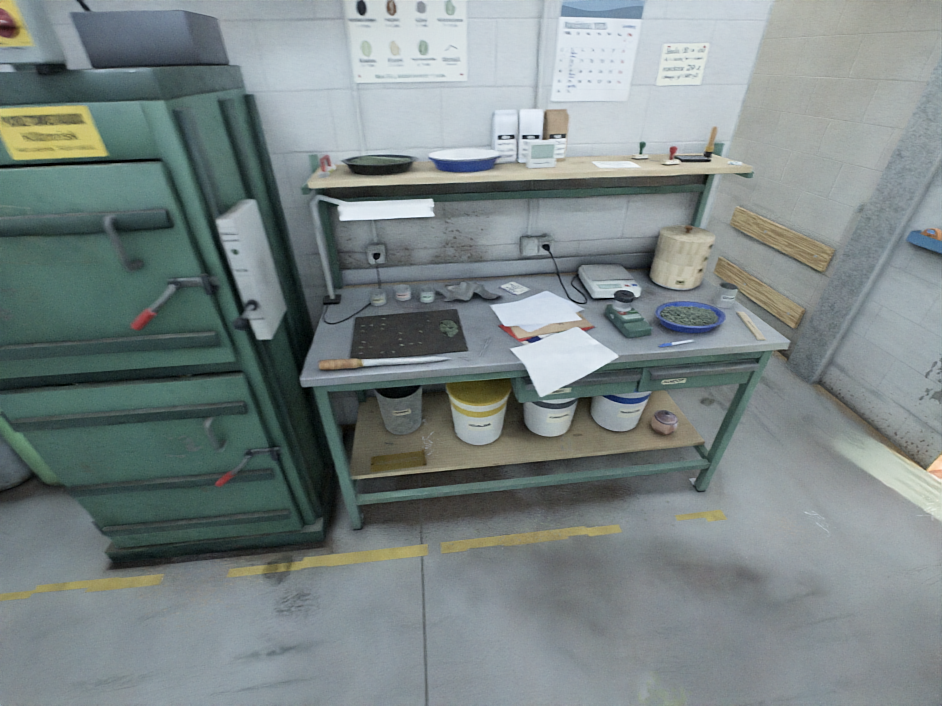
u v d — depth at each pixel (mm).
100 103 895
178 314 1156
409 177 1412
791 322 2776
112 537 1642
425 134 1610
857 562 1701
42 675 1404
